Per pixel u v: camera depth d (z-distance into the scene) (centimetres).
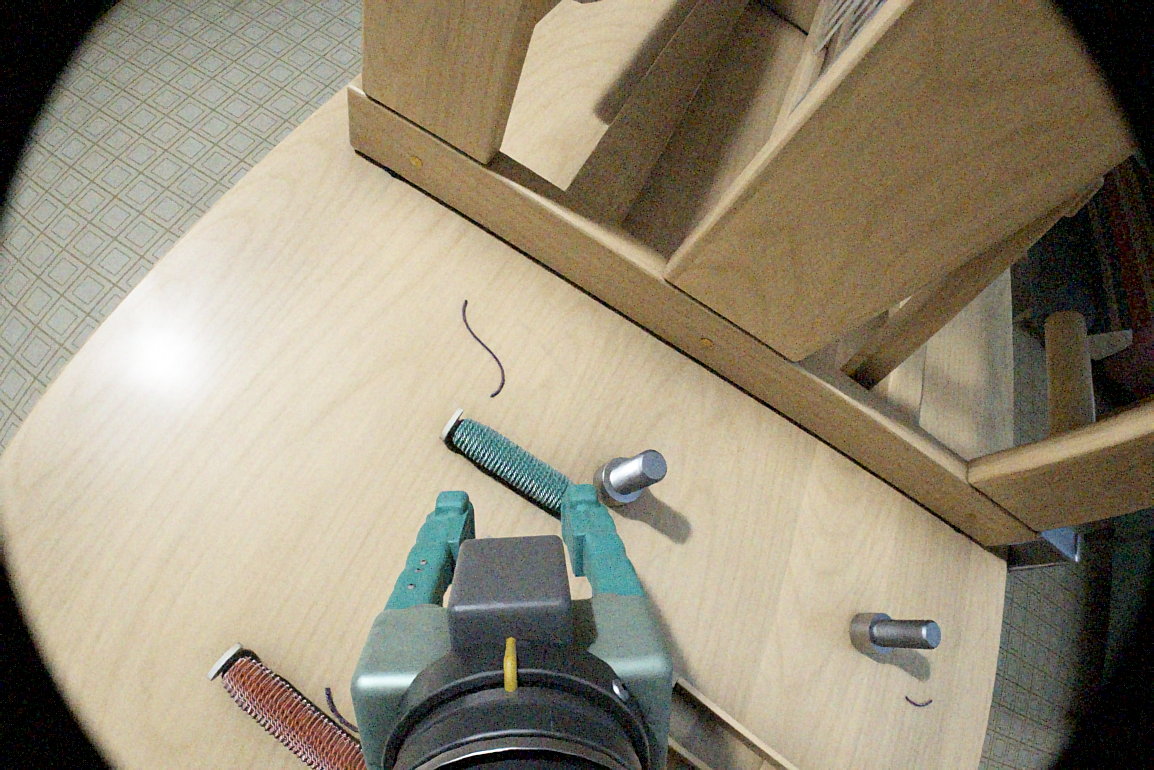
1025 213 21.9
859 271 28.8
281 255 34.3
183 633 25.4
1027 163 20.1
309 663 27.1
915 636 33.7
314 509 29.9
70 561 24.4
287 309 33.3
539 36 50.3
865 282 29.2
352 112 35.3
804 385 38.9
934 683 39.6
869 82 20.8
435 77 30.1
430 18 26.9
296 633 27.4
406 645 14.2
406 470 32.4
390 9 27.3
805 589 38.7
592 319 40.7
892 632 35.5
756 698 34.5
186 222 102.6
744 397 42.9
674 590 35.3
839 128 23.0
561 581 13.8
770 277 32.0
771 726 34.1
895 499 44.7
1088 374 36.1
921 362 48.5
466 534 24.5
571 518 24.5
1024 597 144.9
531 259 40.8
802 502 41.3
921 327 33.5
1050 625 145.3
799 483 41.8
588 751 10.7
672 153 50.4
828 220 27.1
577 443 36.7
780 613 37.3
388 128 35.2
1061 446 33.0
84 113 101.8
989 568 46.0
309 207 36.2
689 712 32.4
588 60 51.3
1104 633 154.9
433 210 39.4
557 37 51.2
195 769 23.2
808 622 37.8
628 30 55.4
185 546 26.9
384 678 13.0
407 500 31.8
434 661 13.0
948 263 25.8
